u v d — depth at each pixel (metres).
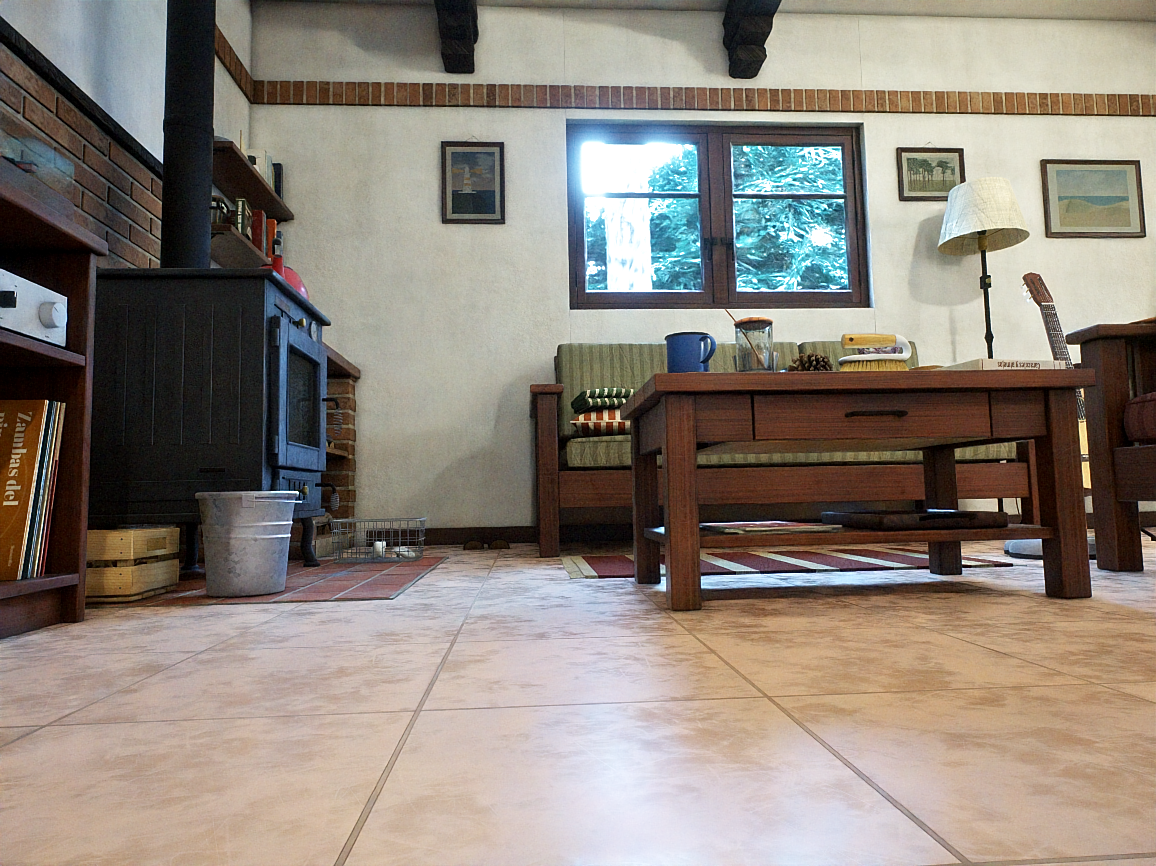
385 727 0.694
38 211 1.243
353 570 2.212
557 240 3.605
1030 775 0.546
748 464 2.702
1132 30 3.904
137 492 1.863
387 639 1.133
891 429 1.413
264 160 3.306
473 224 3.585
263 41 3.594
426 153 3.600
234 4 3.384
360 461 3.455
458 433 3.495
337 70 3.606
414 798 0.528
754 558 2.306
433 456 3.478
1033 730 0.646
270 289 1.972
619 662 0.944
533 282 3.580
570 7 3.707
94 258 1.429
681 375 1.361
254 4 3.607
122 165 2.314
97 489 1.862
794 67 3.762
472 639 1.119
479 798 0.525
